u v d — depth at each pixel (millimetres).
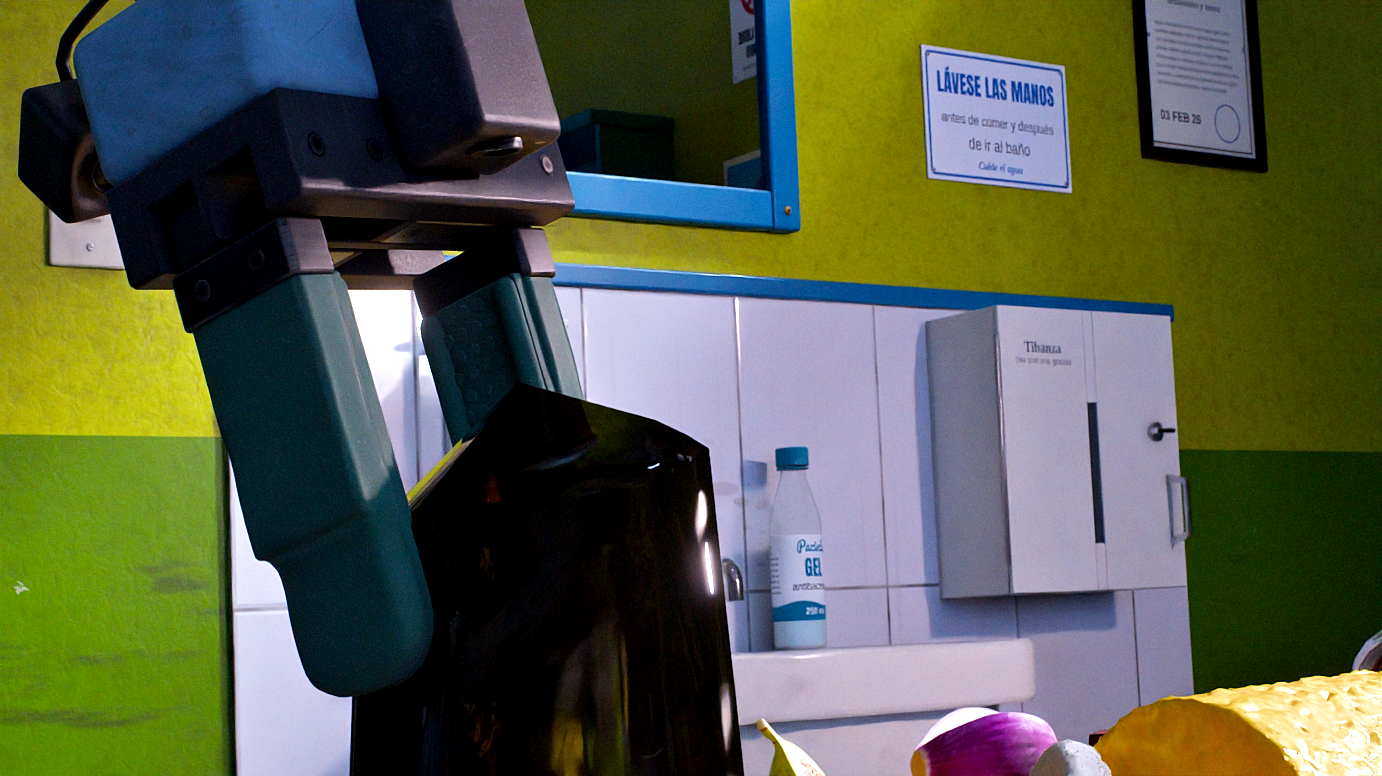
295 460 424
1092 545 2543
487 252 493
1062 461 2528
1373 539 3046
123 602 2004
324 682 427
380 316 2177
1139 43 2856
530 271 489
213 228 428
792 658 1924
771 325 2461
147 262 437
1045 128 2750
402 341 2189
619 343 2340
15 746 1934
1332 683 608
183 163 431
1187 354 2865
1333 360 3036
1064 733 2660
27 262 1984
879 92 2600
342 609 424
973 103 2682
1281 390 2966
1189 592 2821
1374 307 3100
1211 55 2947
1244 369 2927
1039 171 2736
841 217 2547
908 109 2624
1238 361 2922
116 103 439
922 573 2554
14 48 1997
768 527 2430
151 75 434
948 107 2657
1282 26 3044
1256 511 2911
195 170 430
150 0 434
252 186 441
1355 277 3082
